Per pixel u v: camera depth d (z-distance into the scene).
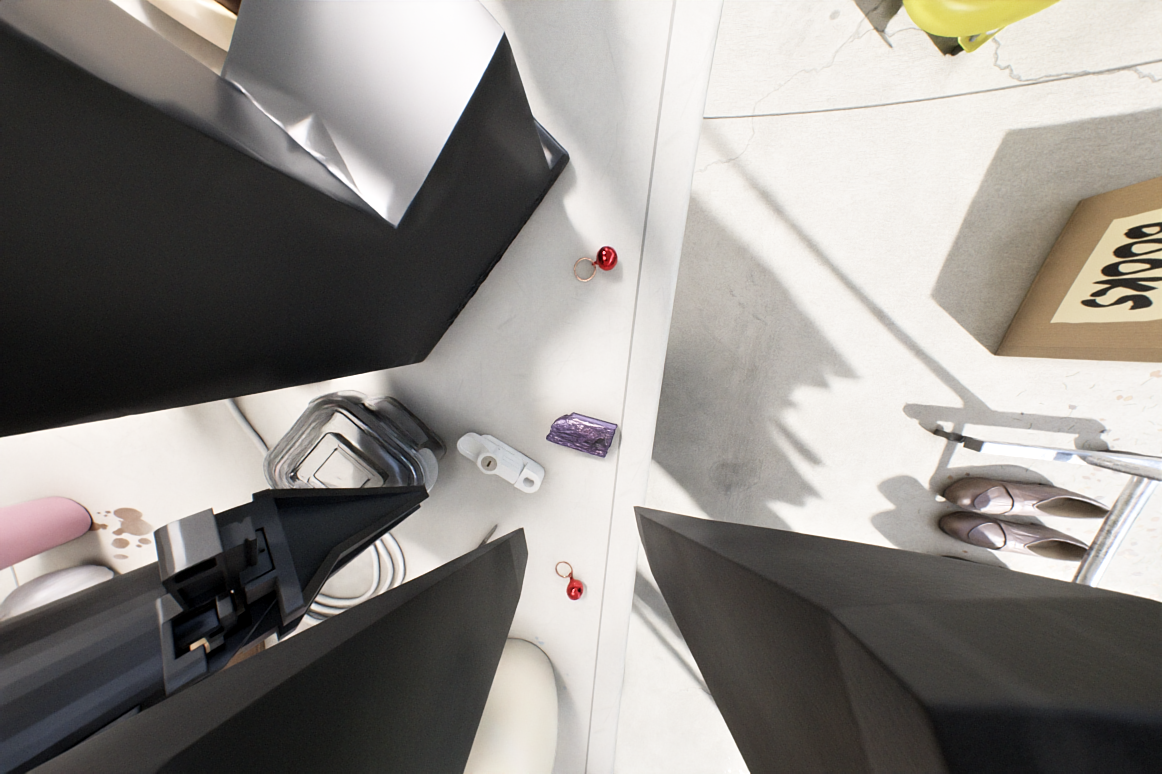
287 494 0.148
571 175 0.228
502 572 0.075
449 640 0.054
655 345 0.248
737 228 0.866
